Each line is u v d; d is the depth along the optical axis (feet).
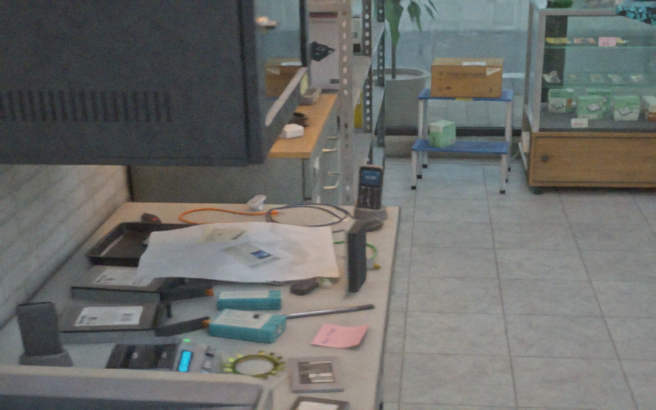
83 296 5.667
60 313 5.495
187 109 4.407
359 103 12.639
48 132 4.519
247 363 4.891
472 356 9.601
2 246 5.403
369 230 6.646
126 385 3.570
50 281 5.936
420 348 9.782
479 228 13.043
